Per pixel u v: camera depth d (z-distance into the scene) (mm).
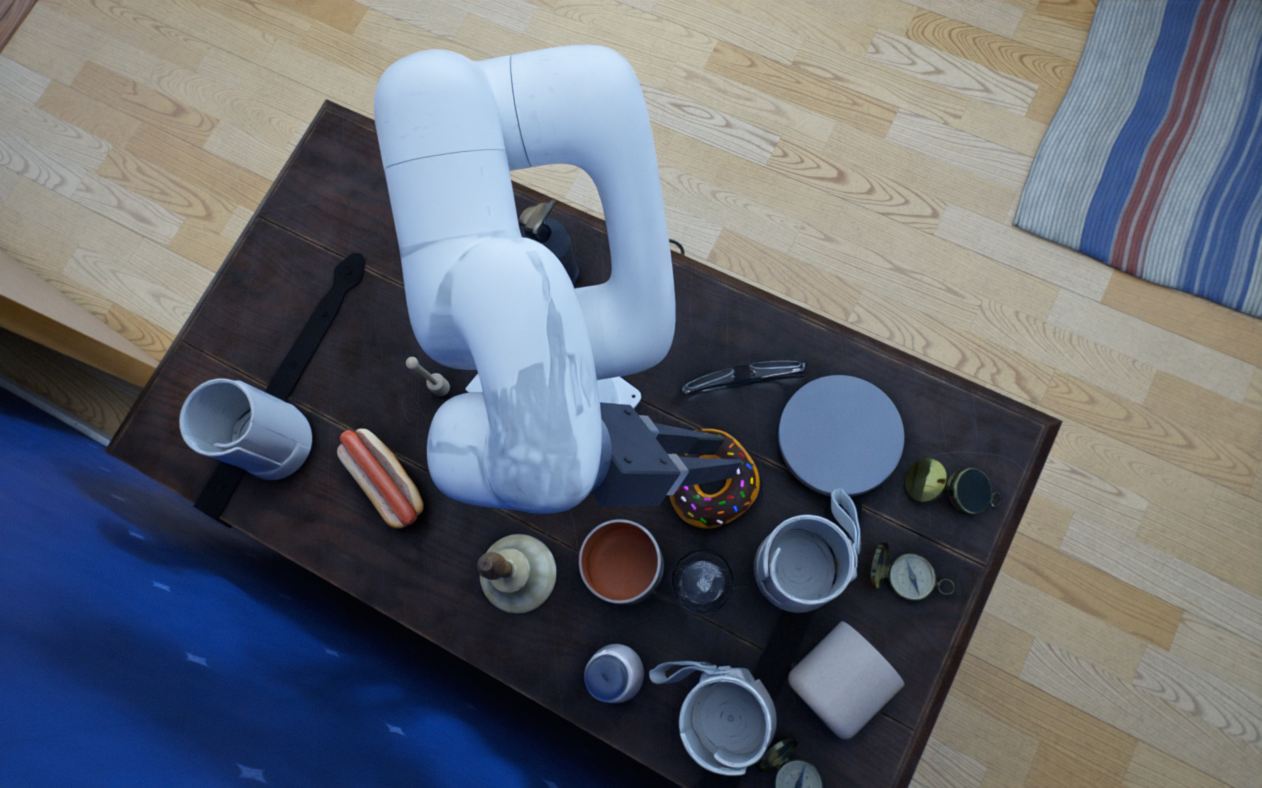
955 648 924
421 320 590
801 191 1610
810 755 913
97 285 1733
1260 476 1399
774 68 1679
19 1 1928
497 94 643
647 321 744
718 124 1663
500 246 556
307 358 1088
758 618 953
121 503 1163
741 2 1723
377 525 1028
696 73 1695
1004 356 1493
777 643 942
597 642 966
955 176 1583
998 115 1602
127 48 1868
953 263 1543
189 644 744
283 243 1135
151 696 596
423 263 578
